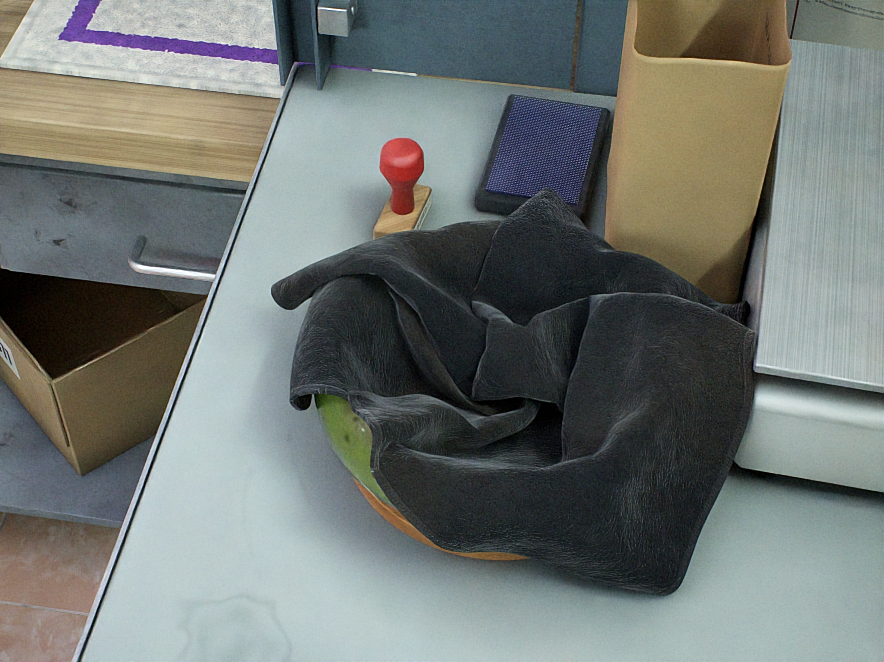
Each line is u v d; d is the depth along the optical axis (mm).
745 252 766
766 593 682
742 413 677
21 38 1119
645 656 660
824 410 673
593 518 644
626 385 689
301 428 747
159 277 1237
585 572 661
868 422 670
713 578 687
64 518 1563
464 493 640
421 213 835
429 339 719
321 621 672
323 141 896
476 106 918
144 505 715
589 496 642
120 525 1555
